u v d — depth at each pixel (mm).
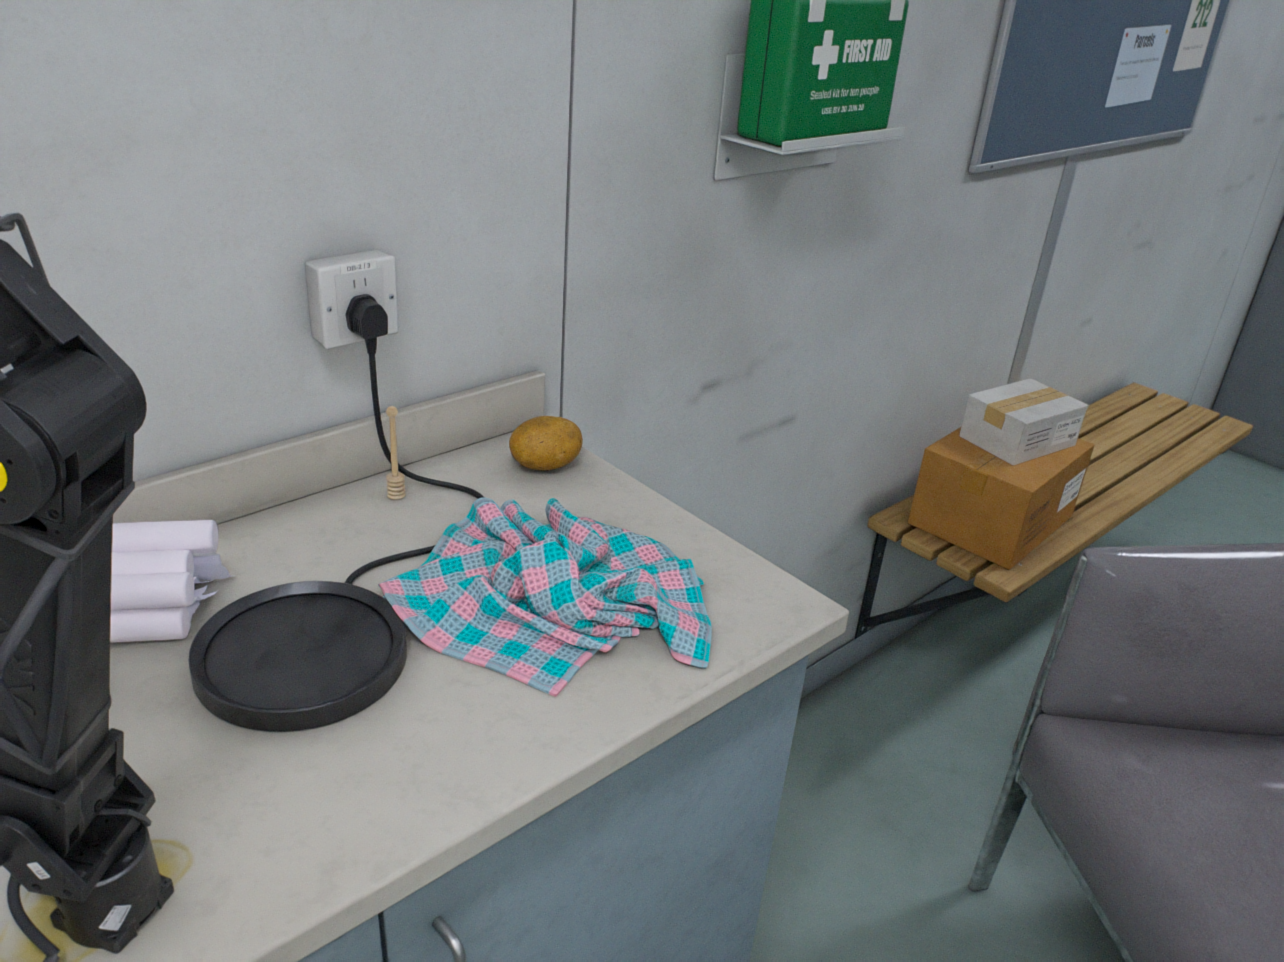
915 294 1846
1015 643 2422
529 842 850
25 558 488
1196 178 2524
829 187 1550
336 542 1054
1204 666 1437
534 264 1228
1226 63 2363
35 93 811
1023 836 1902
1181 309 2841
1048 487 1878
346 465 1145
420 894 779
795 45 1231
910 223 1740
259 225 981
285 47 928
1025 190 1962
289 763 785
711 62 1285
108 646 571
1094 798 1432
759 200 1454
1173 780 1393
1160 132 2242
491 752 810
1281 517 3051
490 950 879
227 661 859
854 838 1874
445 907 808
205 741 799
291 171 980
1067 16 1784
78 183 859
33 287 482
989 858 1745
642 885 1019
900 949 1674
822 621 990
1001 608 2544
